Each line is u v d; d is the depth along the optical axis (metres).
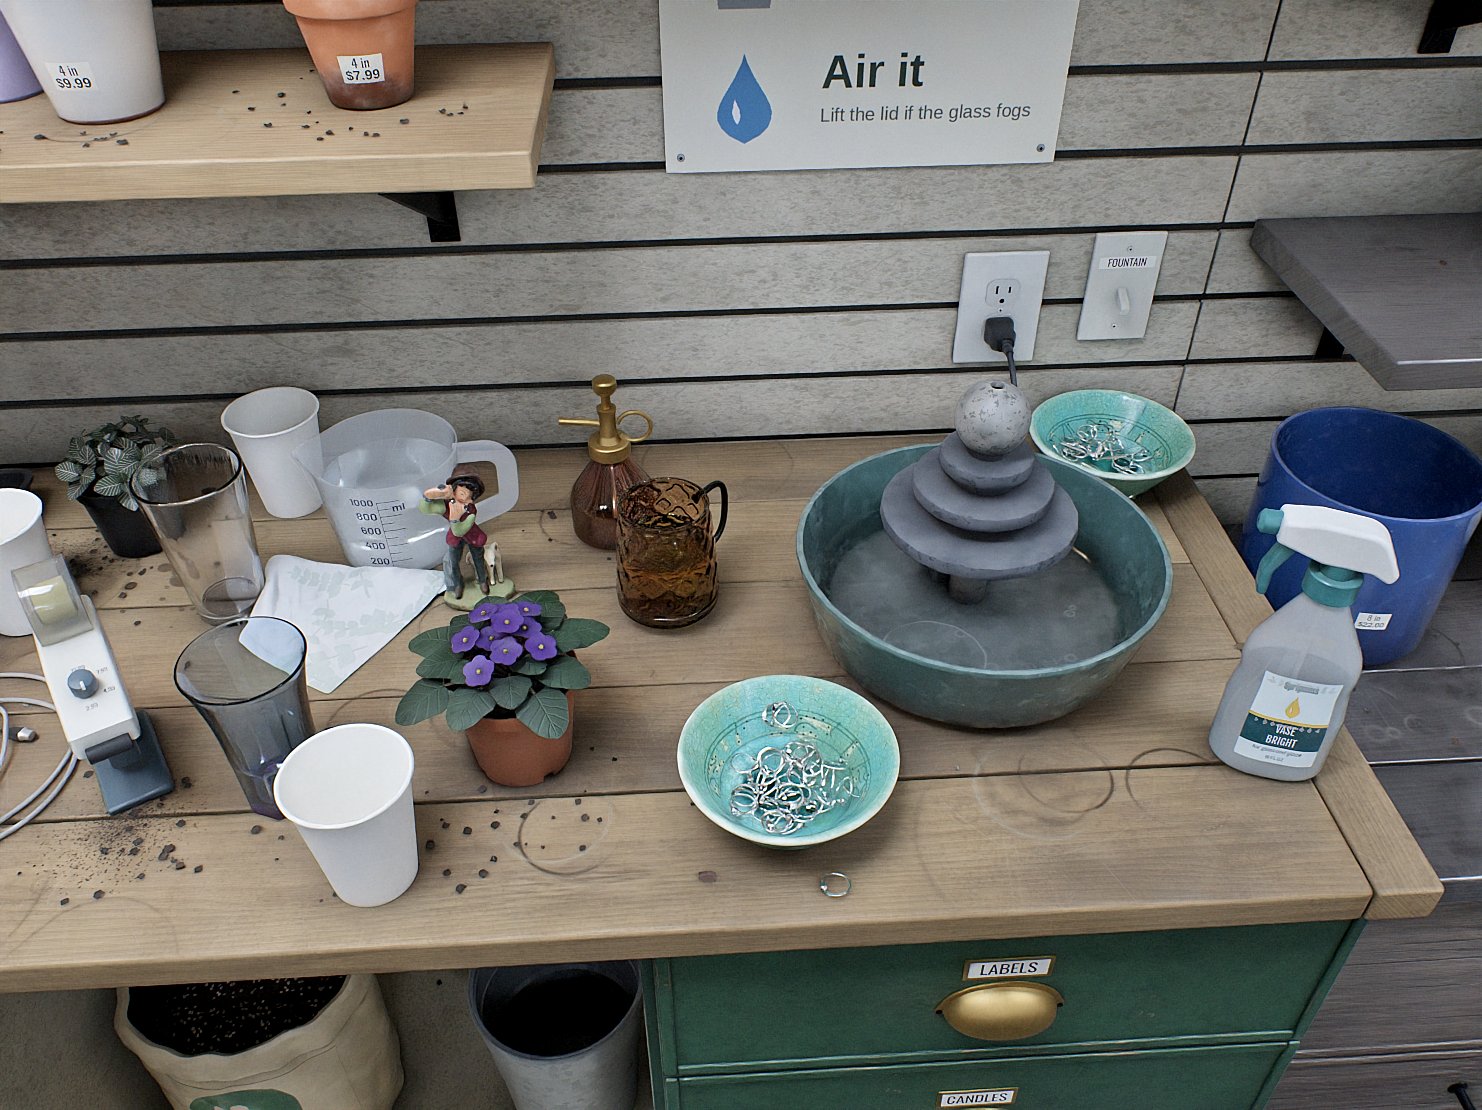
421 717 0.841
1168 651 1.030
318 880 0.852
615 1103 1.413
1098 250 1.166
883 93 1.062
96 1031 1.292
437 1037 1.565
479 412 1.248
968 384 1.262
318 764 0.824
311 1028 1.259
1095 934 0.895
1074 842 0.874
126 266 1.127
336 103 0.885
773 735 0.922
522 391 1.236
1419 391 1.301
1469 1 1.013
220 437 1.249
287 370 1.205
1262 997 0.966
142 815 0.901
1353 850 0.869
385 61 0.862
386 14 0.836
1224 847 0.870
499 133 0.845
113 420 1.229
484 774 0.928
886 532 0.988
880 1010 0.944
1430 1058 1.250
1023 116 1.082
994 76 1.058
